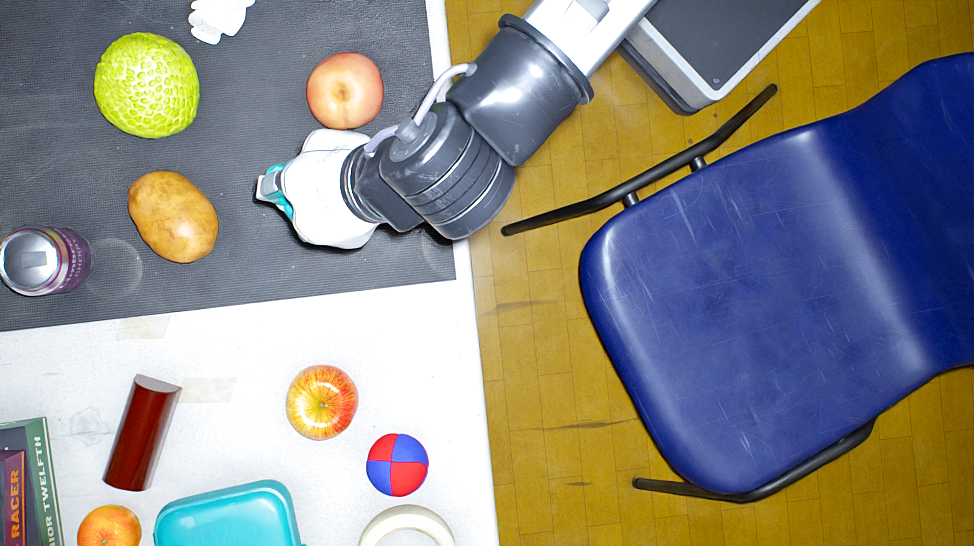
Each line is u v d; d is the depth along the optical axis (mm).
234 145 1170
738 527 1977
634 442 1961
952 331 1479
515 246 1943
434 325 1192
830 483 1990
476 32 1935
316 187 830
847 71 1988
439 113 742
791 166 1519
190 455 1172
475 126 740
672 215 1496
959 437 2009
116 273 1161
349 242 860
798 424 1515
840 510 1992
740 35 1715
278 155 1174
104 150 1159
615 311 1492
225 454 1175
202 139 1167
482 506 1197
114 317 1161
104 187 1160
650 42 1725
